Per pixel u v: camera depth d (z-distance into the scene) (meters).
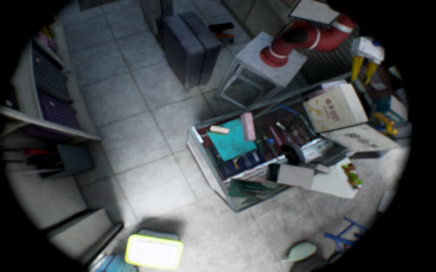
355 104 0.695
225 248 1.609
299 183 0.745
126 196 1.630
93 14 2.077
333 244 1.716
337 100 0.742
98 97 1.824
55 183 1.310
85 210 1.552
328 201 1.831
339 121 0.762
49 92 1.325
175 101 1.907
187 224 1.630
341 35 0.801
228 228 1.660
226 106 1.959
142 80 1.923
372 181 1.951
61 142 1.581
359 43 0.457
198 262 1.550
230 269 1.560
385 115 0.948
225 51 2.131
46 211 1.048
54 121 1.169
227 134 0.877
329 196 1.847
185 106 1.907
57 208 1.175
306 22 0.812
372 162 2.011
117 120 1.791
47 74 1.322
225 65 2.082
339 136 0.852
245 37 2.222
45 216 1.008
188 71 1.474
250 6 1.879
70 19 2.027
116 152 1.716
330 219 1.784
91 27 2.023
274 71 1.173
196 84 1.822
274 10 1.602
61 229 1.022
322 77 1.929
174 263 1.332
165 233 1.581
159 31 1.684
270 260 1.618
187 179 1.731
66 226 1.099
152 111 1.853
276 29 1.765
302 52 1.999
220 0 2.354
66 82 1.722
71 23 2.012
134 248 1.314
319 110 0.864
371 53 0.460
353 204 1.854
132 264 1.405
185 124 1.859
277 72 1.174
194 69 1.476
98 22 2.051
